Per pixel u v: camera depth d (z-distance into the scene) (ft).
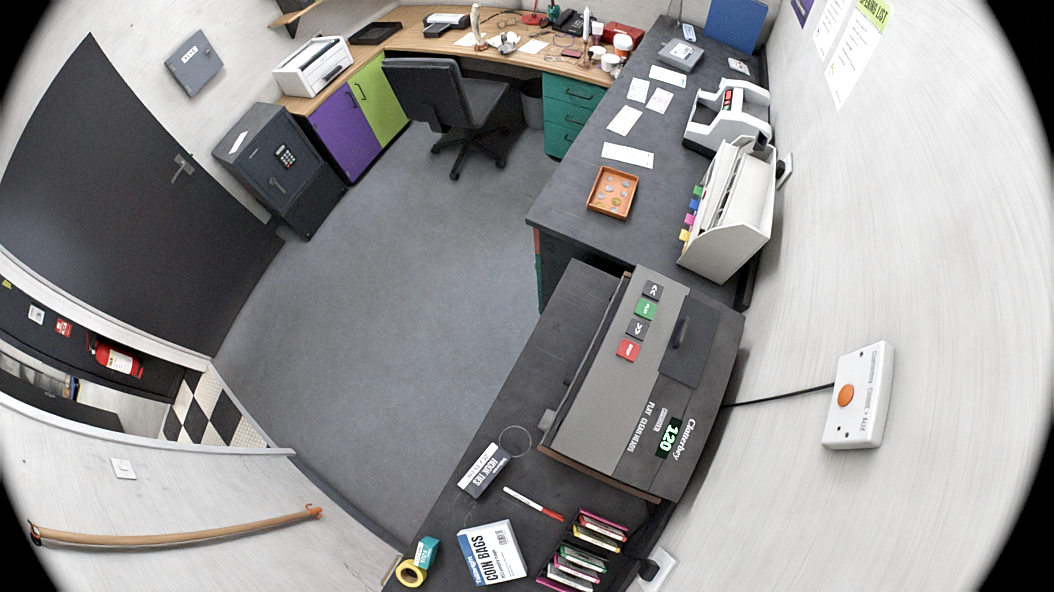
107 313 2.873
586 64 4.539
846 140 1.283
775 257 2.071
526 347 2.487
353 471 4.843
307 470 4.708
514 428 2.273
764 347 1.765
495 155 6.714
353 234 6.625
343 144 6.106
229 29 3.408
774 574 0.679
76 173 1.589
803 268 1.594
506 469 2.165
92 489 0.778
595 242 2.767
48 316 1.652
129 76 2.028
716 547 1.134
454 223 6.481
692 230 2.416
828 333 1.142
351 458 4.932
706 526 1.337
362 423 5.160
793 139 2.208
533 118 6.976
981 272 0.278
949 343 0.392
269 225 6.756
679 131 3.214
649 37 4.077
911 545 0.222
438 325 5.727
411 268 6.187
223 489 2.655
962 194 0.364
